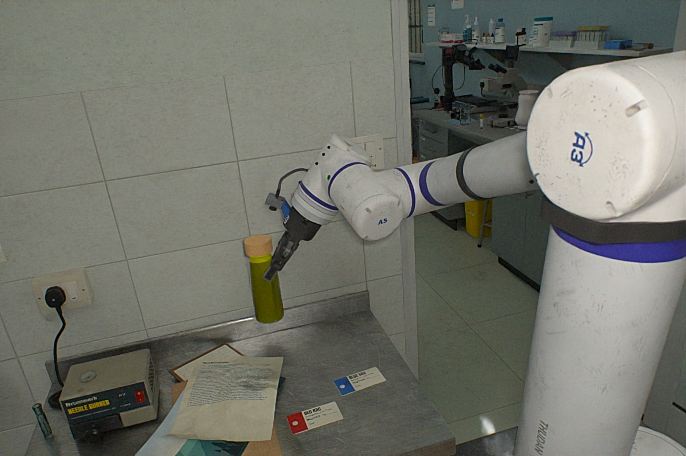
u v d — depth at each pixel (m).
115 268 1.217
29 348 1.226
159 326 1.303
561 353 0.485
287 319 1.375
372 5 1.178
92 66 1.061
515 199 2.940
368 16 1.184
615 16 2.747
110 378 1.064
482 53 4.056
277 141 1.220
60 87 1.058
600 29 2.685
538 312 0.515
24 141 1.069
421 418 1.041
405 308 1.499
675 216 0.390
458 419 2.119
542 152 0.425
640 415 0.506
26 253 1.148
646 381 0.477
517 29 3.263
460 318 2.806
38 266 1.165
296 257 1.343
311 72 1.186
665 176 0.355
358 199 0.896
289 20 1.138
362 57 1.213
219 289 1.313
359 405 1.091
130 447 1.034
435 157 3.872
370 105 1.254
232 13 1.100
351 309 1.422
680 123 0.348
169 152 1.159
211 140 1.176
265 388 1.139
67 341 1.246
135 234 1.202
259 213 1.271
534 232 2.820
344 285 1.415
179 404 1.126
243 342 1.345
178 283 1.275
